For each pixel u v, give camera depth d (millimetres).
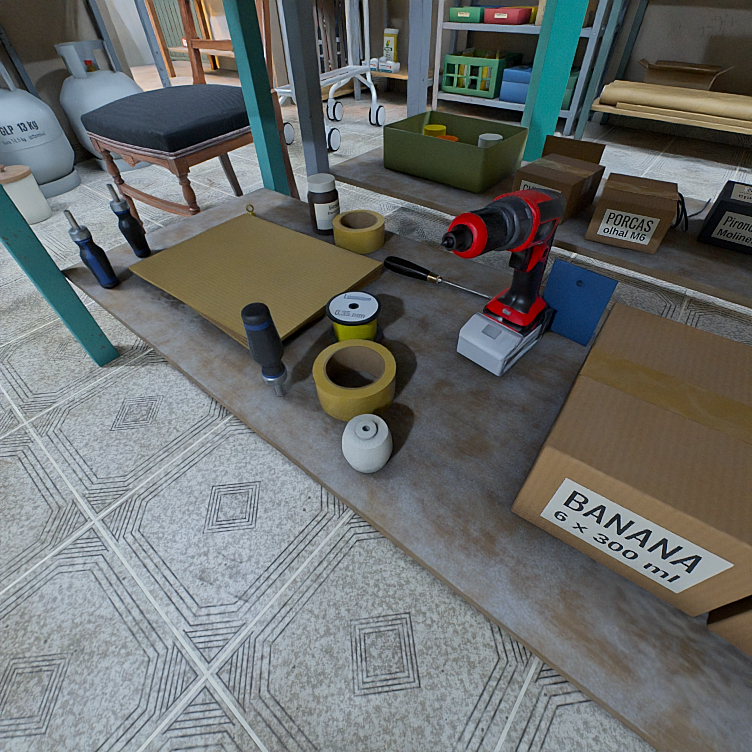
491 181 1011
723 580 290
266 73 883
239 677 490
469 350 548
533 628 337
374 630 524
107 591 562
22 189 1362
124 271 768
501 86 2172
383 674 490
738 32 1739
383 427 430
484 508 415
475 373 554
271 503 654
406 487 434
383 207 1472
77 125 1661
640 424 330
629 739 441
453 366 565
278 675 491
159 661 502
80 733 452
